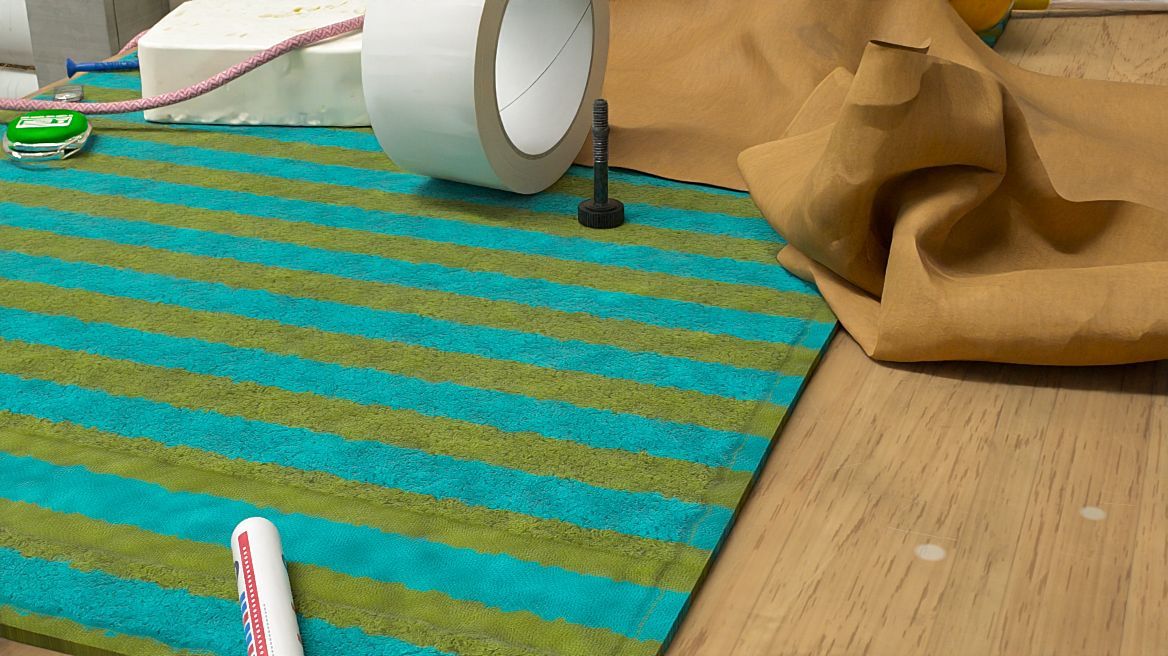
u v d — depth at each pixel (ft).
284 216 2.044
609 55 2.652
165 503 1.430
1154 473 1.484
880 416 1.587
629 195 2.097
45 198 2.111
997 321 1.611
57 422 1.566
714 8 2.666
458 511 1.413
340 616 1.276
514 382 1.630
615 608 1.281
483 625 1.263
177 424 1.560
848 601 1.310
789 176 1.840
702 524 1.390
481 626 1.262
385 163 2.216
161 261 1.919
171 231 2.003
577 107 2.157
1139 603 1.303
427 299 1.813
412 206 2.070
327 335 1.733
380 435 1.536
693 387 1.616
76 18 4.385
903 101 1.655
